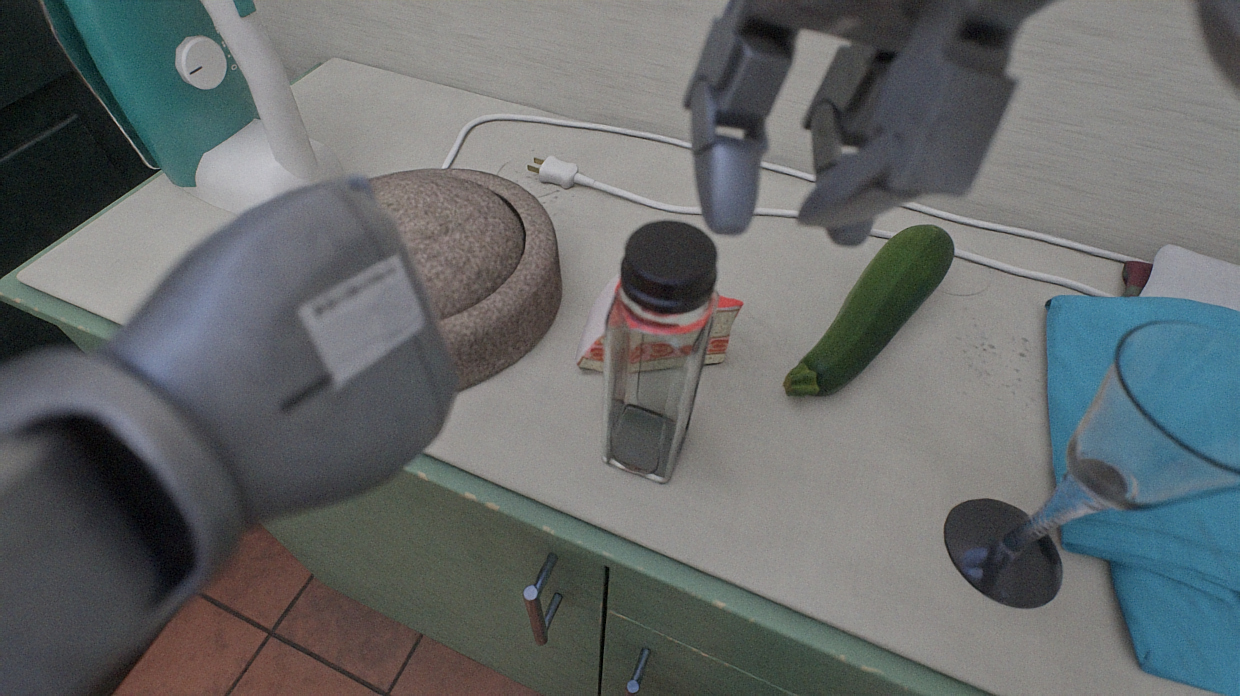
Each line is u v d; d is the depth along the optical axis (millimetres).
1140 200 512
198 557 128
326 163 570
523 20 618
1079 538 371
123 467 146
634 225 560
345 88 699
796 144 597
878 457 417
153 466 118
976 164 186
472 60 677
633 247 280
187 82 498
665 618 467
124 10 446
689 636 476
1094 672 338
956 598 361
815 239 553
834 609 356
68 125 762
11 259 745
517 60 654
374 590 937
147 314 141
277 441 146
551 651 731
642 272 271
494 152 627
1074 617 356
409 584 787
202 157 543
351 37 721
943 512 394
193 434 124
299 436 151
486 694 1088
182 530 150
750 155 235
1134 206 517
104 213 576
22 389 113
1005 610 357
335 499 166
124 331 140
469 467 411
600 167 614
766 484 404
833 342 433
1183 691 333
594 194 587
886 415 438
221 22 442
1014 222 567
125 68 468
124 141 838
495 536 491
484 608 708
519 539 471
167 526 152
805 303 504
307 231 162
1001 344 481
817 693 451
